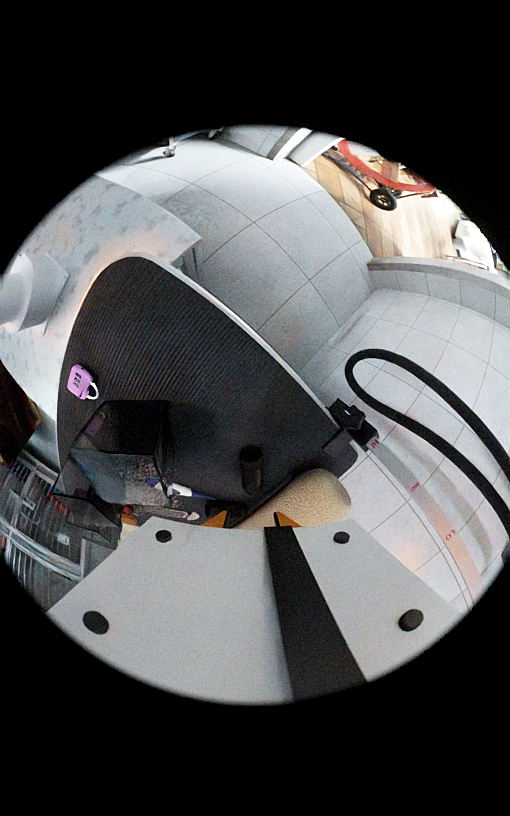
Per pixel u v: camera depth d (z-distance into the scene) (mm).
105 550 805
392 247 480
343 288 663
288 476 290
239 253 477
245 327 140
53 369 143
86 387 104
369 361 581
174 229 115
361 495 401
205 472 228
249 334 145
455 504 162
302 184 224
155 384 140
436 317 343
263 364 163
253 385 173
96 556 671
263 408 194
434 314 352
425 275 297
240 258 493
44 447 542
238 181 202
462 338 235
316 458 295
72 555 444
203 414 175
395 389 452
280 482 299
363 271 607
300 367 886
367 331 644
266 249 486
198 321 122
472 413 137
